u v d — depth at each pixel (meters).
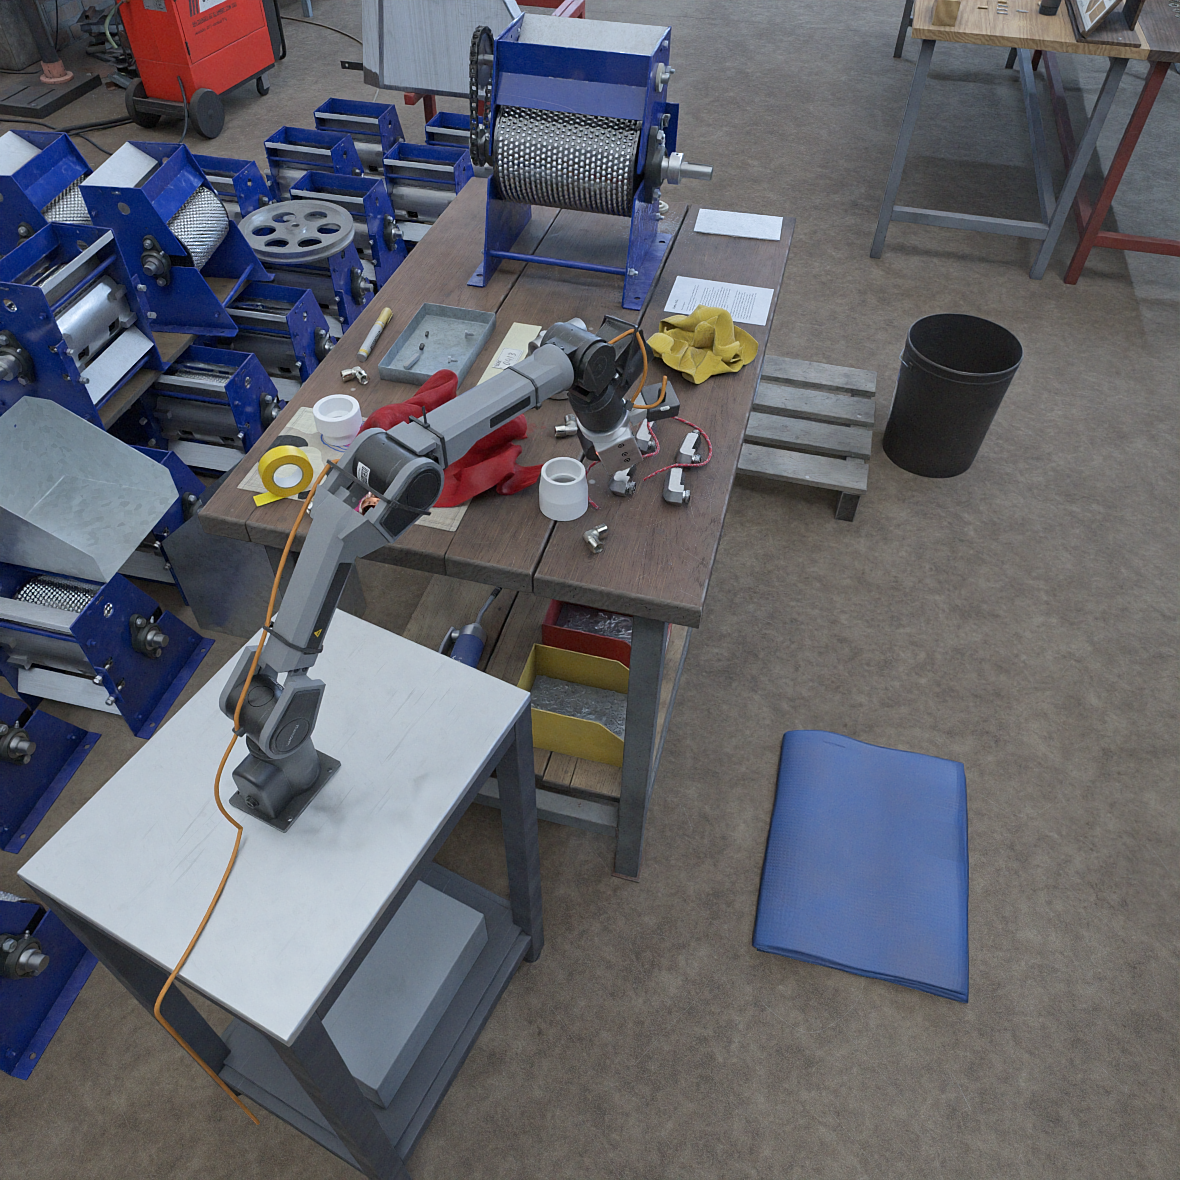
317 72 4.792
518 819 1.317
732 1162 1.495
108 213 2.231
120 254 2.083
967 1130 1.530
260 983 0.906
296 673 0.946
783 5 5.648
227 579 2.070
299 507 1.283
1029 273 3.458
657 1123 1.532
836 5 5.660
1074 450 2.747
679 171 1.584
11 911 1.497
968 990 1.674
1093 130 3.041
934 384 2.444
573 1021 1.639
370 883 0.977
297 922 0.948
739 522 2.519
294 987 0.904
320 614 0.924
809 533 2.493
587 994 1.671
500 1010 1.651
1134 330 3.198
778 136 4.297
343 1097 1.055
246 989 0.902
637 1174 1.483
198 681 2.136
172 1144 1.504
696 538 1.250
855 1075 1.585
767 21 5.436
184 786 1.053
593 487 1.318
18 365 2.000
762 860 1.851
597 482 1.326
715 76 4.816
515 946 1.590
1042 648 2.230
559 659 1.816
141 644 1.951
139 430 2.714
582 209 1.646
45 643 1.912
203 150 4.123
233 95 4.566
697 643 2.229
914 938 1.707
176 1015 1.285
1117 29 2.913
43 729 1.895
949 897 1.762
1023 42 2.896
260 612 2.131
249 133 4.255
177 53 3.994
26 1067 1.576
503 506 1.289
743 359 1.533
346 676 1.162
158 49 4.012
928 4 3.107
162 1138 1.510
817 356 3.069
